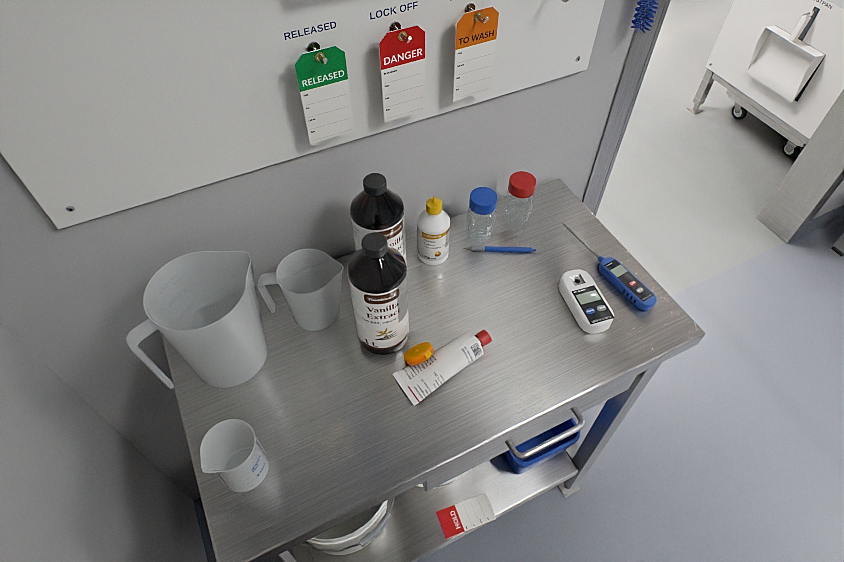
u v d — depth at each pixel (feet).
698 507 5.474
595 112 3.748
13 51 1.975
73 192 2.451
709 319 6.827
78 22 2.001
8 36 1.937
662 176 8.404
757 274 7.258
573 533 5.325
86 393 3.474
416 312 3.310
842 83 7.075
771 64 7.741
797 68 7.457
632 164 8.569
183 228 2.906
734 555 5.211
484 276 3.477
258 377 3.045
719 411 6.091
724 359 6.486
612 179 8.360
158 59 2.214
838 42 6.950
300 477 2.715
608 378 3.047
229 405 2.944
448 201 3.722
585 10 3.021
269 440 2.828
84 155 2.356
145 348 3.423
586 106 3.661
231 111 2.513
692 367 6.421
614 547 5.250
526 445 5.167
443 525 4.737
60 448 2.926
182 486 4.881
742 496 5.539
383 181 2.834
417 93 2.801
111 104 2.256
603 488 5.583
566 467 5.053
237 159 2.707
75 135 2.280
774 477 5.654
